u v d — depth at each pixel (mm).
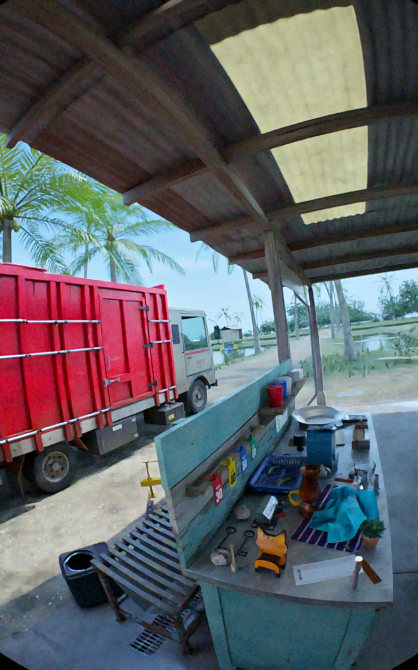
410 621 640
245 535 782
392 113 972
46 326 2644
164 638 874
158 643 831
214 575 616
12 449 2099
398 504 1655
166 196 1940
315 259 3637
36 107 852
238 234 2761
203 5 581
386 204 2094
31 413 2228
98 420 3051
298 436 1391
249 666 596
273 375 1597
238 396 1103
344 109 1096
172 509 650
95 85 883
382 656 500
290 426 1820
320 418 1247
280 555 609
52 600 1036
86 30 517
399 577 977
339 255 3529
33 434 2184
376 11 481
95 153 1347
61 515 2032
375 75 829
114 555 1062
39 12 366
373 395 4790
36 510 2064
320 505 879
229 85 985
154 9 548
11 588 1036
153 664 687
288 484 1079
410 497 1683
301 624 521
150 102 868
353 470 1045
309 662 490
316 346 4505
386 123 1133
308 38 707
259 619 585
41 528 1793
